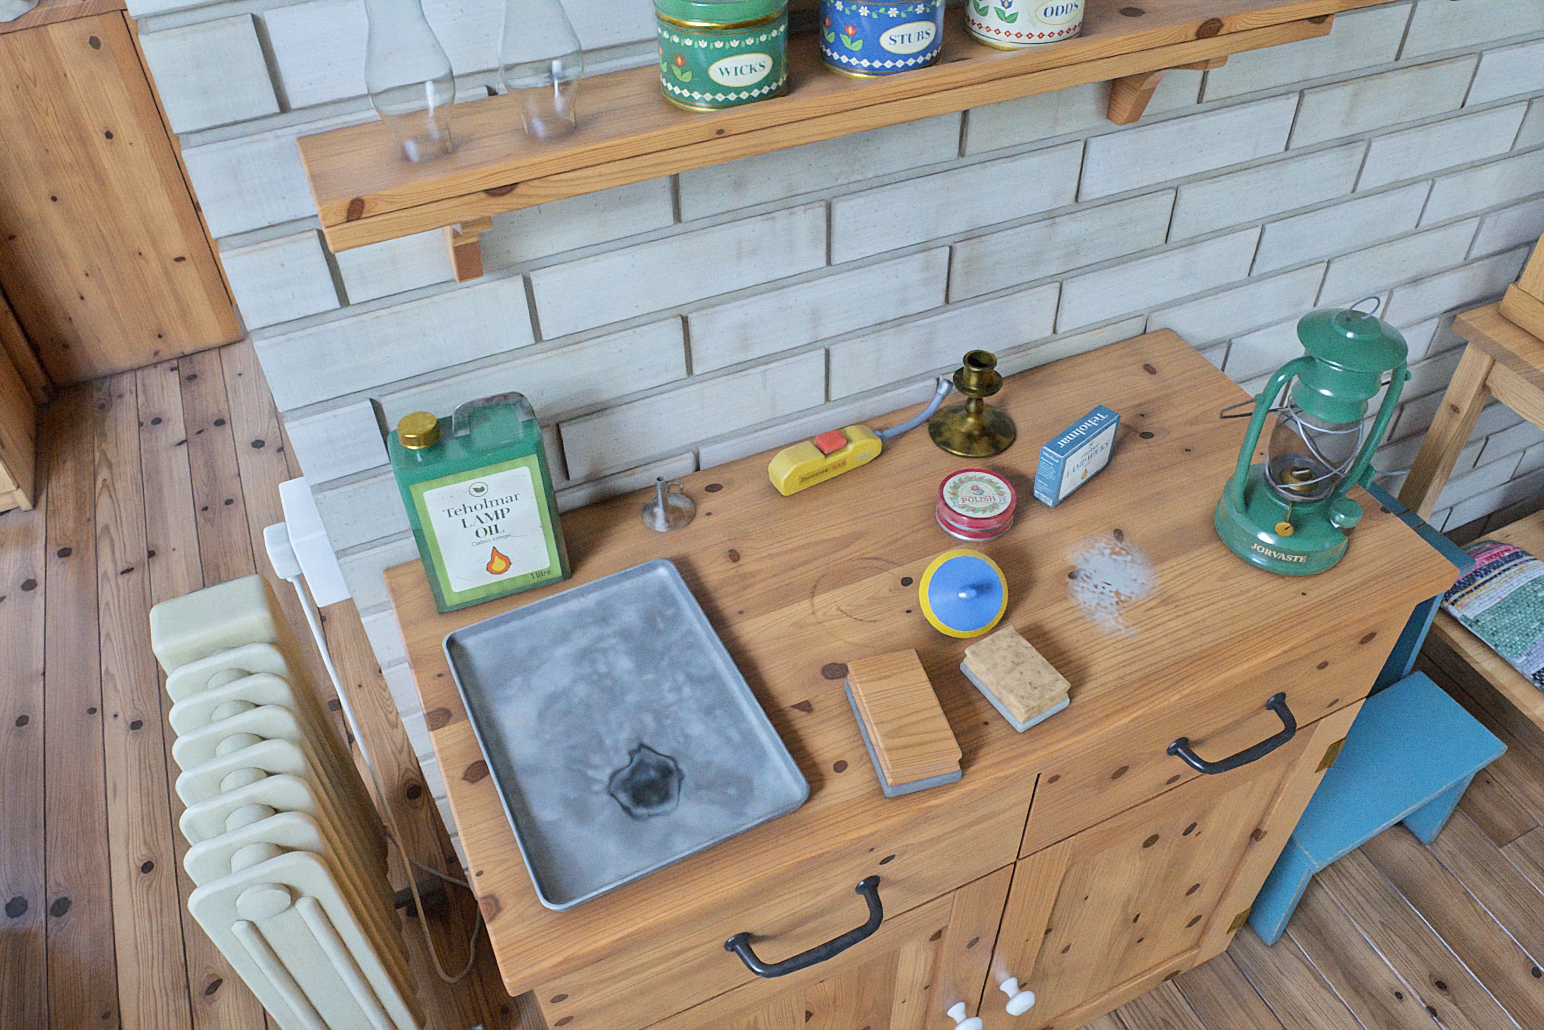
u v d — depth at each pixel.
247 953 1.089
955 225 1.036
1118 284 1.178
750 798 0.827
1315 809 1.455
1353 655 1.031
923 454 1.101
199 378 2.551
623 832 0.808
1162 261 1.184
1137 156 1.075
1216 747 1.026
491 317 0.895
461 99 0.777
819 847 0.802
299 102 0.733
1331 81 1.131
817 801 0.828
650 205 0.892
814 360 1.066
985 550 1.008
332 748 1.409
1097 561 0.996
